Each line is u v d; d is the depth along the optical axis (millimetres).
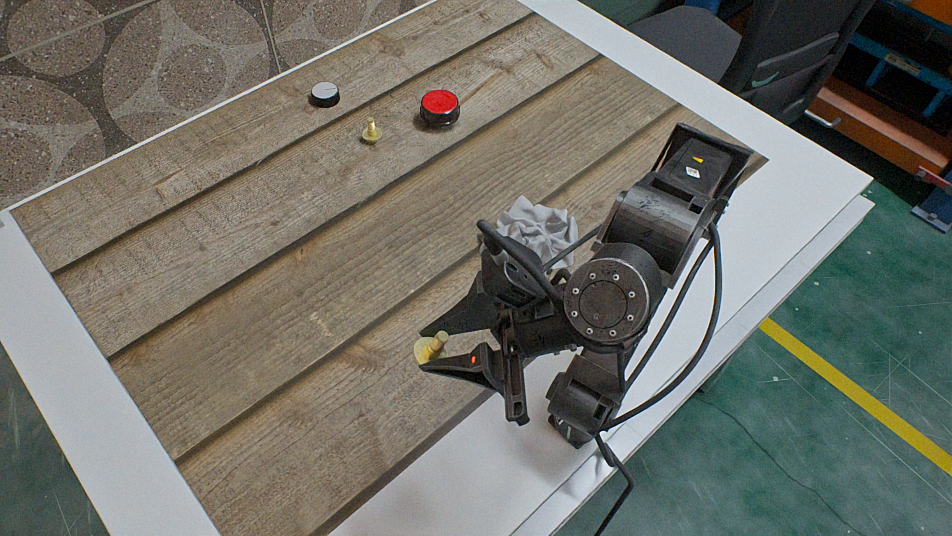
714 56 1826
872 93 2235
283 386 878
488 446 839
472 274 990
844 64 2302
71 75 991
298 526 775
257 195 1072
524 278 510
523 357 571
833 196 1103
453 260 1005
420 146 1146
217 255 1000
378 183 1093
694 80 1271
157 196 1066
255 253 1004
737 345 974
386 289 971
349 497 796
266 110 1190
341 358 904
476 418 861
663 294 754
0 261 988
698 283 994
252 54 1186
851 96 2249
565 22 1371
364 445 833
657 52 1319
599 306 484
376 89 1230
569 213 1065
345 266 994
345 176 1100
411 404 867
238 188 1080
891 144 2125
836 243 1049
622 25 1635
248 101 1203
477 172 1113
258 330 926
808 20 1432
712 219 741
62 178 1083
